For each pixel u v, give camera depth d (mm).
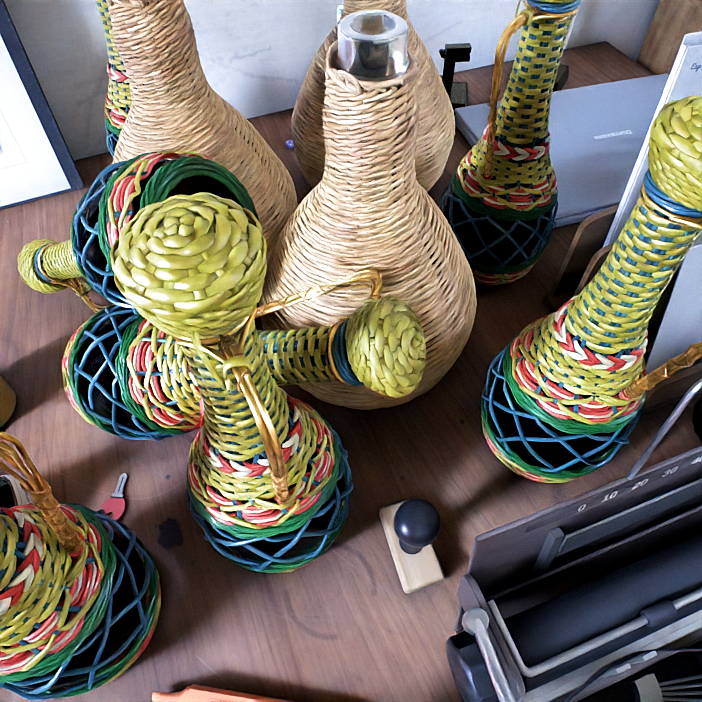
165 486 426
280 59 688
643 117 675
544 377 344
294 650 359
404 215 336
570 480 400
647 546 339
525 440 368
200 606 375
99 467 436
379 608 373
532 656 254
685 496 298
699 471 299
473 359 492
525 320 517
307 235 353
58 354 501
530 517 259
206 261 171
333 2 657
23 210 621
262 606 375
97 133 672
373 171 307
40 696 289
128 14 340
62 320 525
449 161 661
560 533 275
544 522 265
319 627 367
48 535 272
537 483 424
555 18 357
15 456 192
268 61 684
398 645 360
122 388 355
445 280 370
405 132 295
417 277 350
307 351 298
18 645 259
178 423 377
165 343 350
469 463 434
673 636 289
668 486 297
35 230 601
